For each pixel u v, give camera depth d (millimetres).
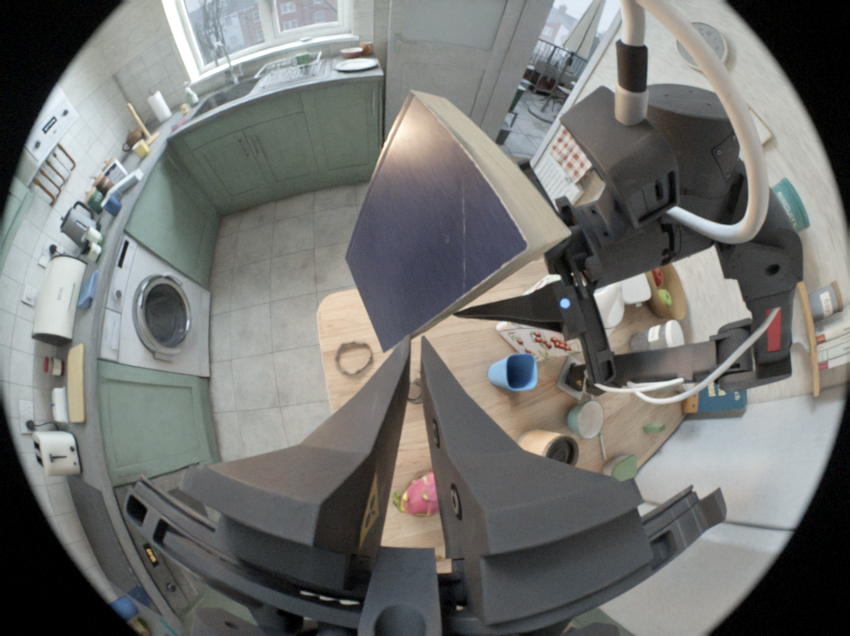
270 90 748
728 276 69
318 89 852
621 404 485
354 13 691
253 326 1275
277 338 1279
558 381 476
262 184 1328
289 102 860
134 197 499
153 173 611
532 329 392
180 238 937
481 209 87
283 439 1108
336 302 474
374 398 60
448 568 322
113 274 446
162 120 640
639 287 535
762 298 57
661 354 255
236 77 756
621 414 476
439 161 97
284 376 1221
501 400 456
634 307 589
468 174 86
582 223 113
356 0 600
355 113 1081
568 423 428
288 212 1549
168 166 719
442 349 473
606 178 63
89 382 253
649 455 445
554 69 2416
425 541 344
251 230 1467
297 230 1511
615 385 336
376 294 198
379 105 1063
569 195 1021
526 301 135
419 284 139
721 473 183
